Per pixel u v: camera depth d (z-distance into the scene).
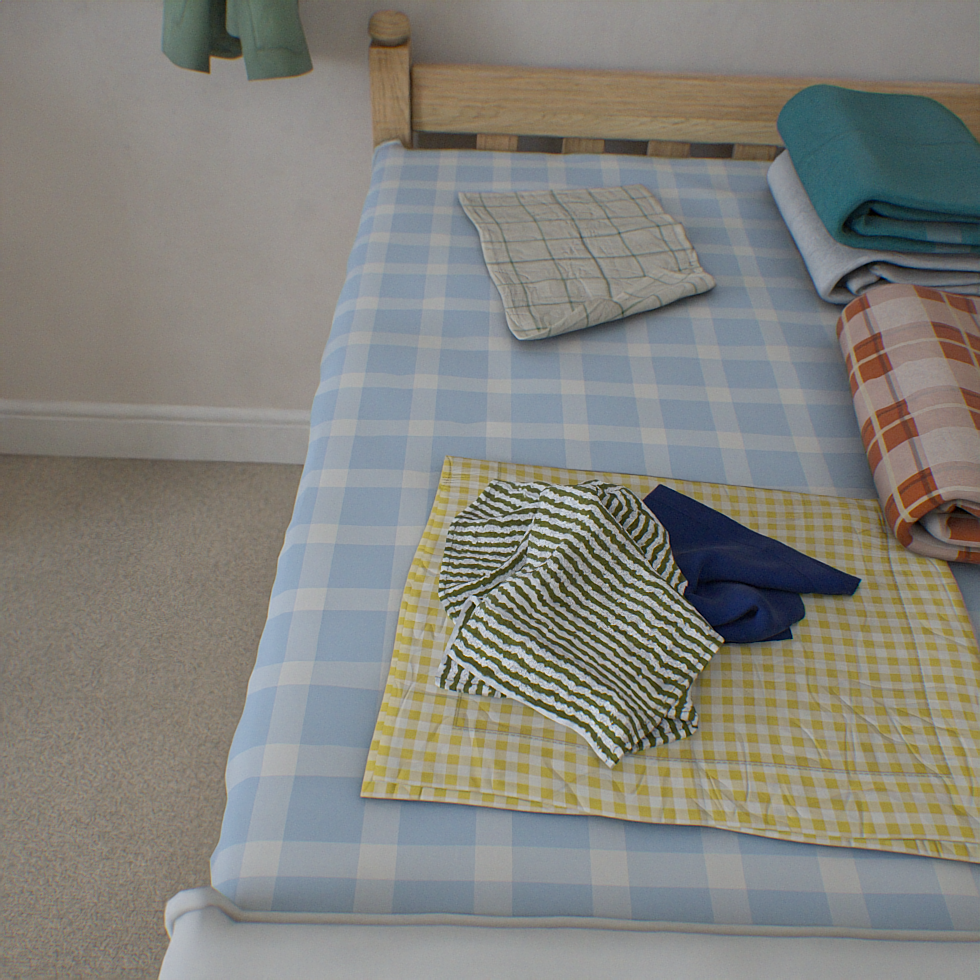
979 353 0.985
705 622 0.770
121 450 1.965
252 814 0.683
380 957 0.577
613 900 0.645
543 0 1.437
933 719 0.746
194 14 1.303
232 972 0.568
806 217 1.238
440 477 0.936
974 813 0.689
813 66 1.491
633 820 0.679
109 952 1.287
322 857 0.659
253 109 1.543
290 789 0.697
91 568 1.765
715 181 1.406
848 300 1.164
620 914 0.639
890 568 0.858
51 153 1.592
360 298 1.159
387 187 1.362
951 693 0.763
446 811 0.686
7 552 1.786
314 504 0.905
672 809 0.684
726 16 1.447
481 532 0.857
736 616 0.779
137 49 1.487
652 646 0.757
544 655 0.737
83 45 1.485
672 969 0.575
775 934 0.626
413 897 0.643
